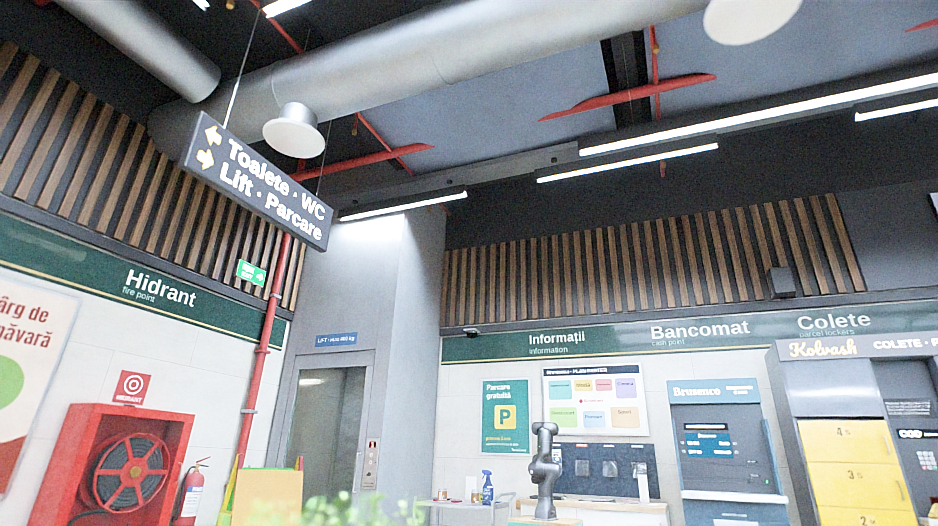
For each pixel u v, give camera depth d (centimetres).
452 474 464.8
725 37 238.2
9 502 270.6
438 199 470.9
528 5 258.9
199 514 374.4
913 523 281.7
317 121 338.0
